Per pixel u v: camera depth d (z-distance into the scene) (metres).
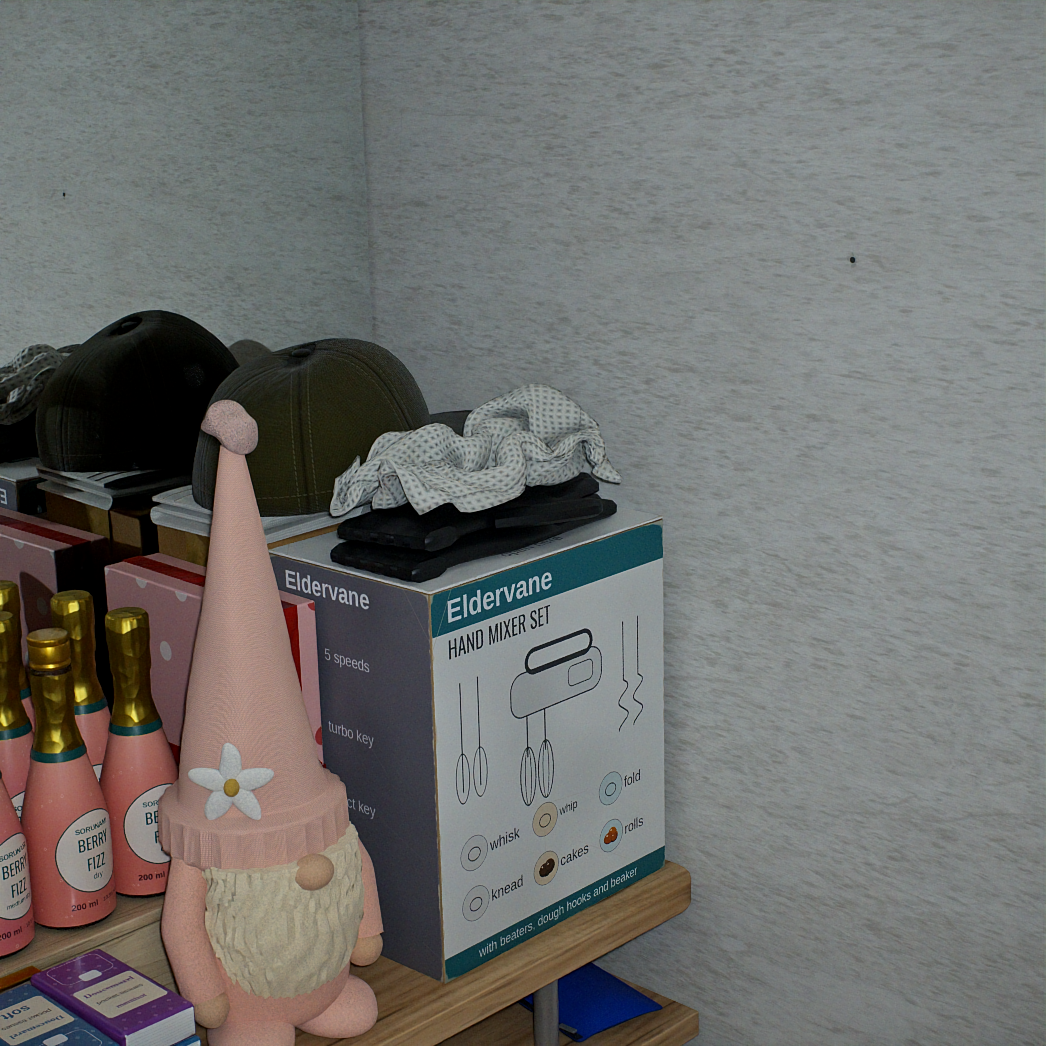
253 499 1.184
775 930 1.446
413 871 1.315
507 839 1.342
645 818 1.460
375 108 1.573
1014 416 1.212
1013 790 1.270
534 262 1.481
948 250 1.221
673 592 1.449
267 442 1.361
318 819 1.191
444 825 1.290
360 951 1.259
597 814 1.415
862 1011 1.401
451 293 1.554
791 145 1.290
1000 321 1.205
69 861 1.237
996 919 1.300
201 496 1.398
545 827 1.372
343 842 1.209
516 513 1.311
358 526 1.296
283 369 1.403
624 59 1.377
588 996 1.482
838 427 1.310
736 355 1.360
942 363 1.241
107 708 1.333
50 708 1.225
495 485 1.291
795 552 1.358
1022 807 1.267
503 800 1.332
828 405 1.312
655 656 1.437
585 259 1.443
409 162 1.557
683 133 1.352
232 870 1.173
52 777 1.230
